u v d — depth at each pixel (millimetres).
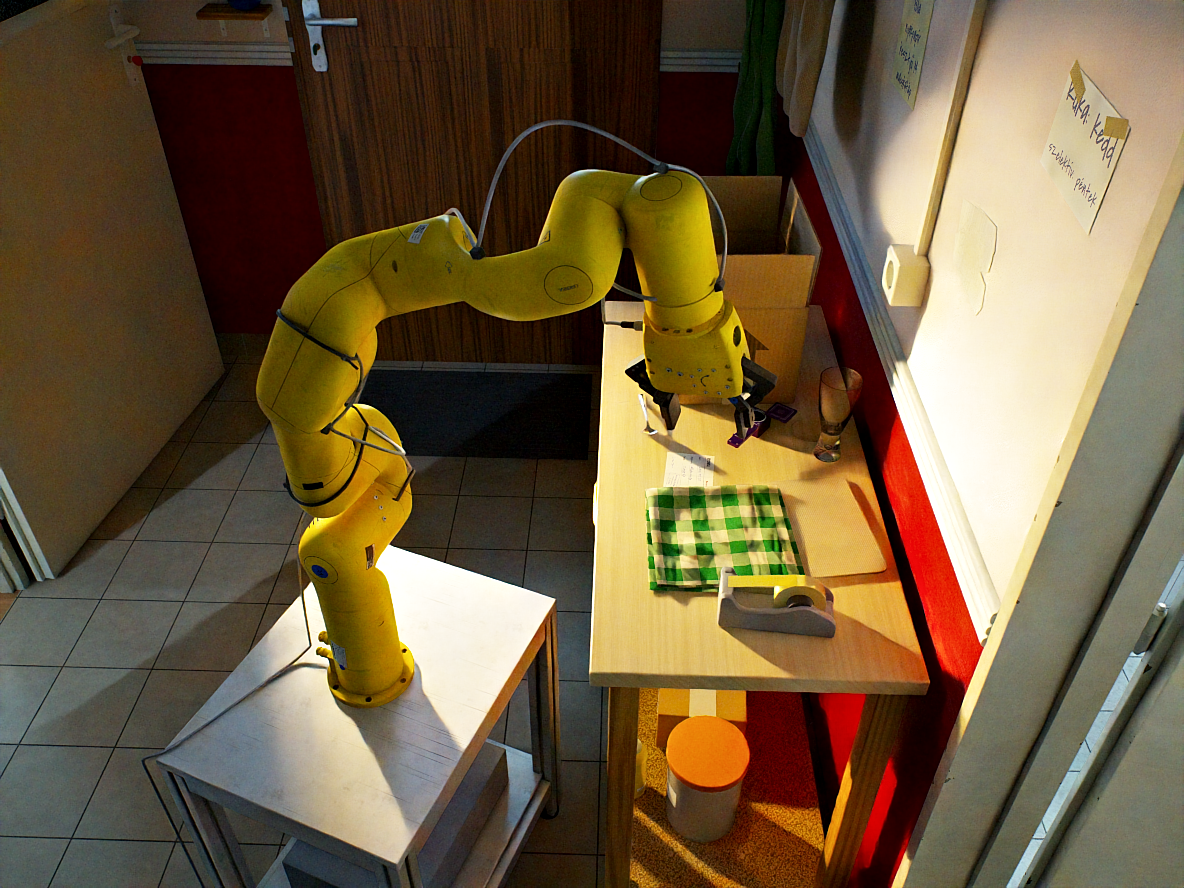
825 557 1370
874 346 1588
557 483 2683
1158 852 1193
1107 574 962
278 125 2690
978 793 1203
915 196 1386
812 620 1244
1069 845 1225
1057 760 1135
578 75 2546
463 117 2627
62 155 2248
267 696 1412
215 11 2440
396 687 1413
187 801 1372
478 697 1413
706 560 1364
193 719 1381
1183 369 812
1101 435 857
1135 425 849
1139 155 789
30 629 2272
